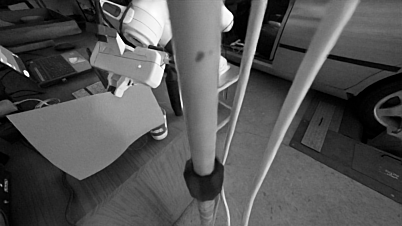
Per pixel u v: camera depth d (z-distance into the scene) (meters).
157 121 0.384
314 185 1.084
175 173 0.630
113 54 0.353
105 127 0.343
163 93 0.674
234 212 0.981
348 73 1.337
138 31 0.323
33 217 0.356
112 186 0.394
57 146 0.338
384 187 1.069
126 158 0.451
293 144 1.323
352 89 1.395
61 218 0.351
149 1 0.328
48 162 0.452
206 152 0.100
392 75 1.288
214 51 0.054
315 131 1.403
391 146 1.298
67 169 0.375
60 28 1.149
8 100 0.552
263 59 1.875
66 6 4.061
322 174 1.137
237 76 1.087
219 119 1.572
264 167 0.115
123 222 0.494
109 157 0.408
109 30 0.282
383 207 0.991
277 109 1.650
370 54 1.194
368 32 1.147
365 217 0.954
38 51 1.050
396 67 1.149
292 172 1.153
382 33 1.113
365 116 1.449
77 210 0.360
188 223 0.948
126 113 0.357
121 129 0.353
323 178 1.117
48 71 0.804
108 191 0.386
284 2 2.577
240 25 2.428
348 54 1.266
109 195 0.382
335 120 1.506
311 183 1.093
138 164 0.436
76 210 0.360
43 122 0.314
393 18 1.070
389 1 1.058
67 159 0.359
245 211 0.170
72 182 0.406
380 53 1.162
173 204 0.779
